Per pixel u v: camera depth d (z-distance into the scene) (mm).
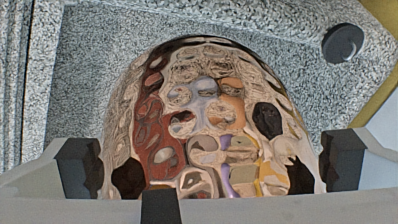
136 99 134
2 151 536
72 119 838
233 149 109
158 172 109
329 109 470
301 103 522
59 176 106
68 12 647
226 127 114
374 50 375
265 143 112
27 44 476
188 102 122
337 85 460
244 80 132
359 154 101
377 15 460
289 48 558
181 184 104
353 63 438
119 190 116
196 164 106
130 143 122
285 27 324
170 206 65
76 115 833
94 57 733
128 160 118
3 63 429
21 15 406
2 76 441
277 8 315
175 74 134
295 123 130
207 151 109
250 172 105
